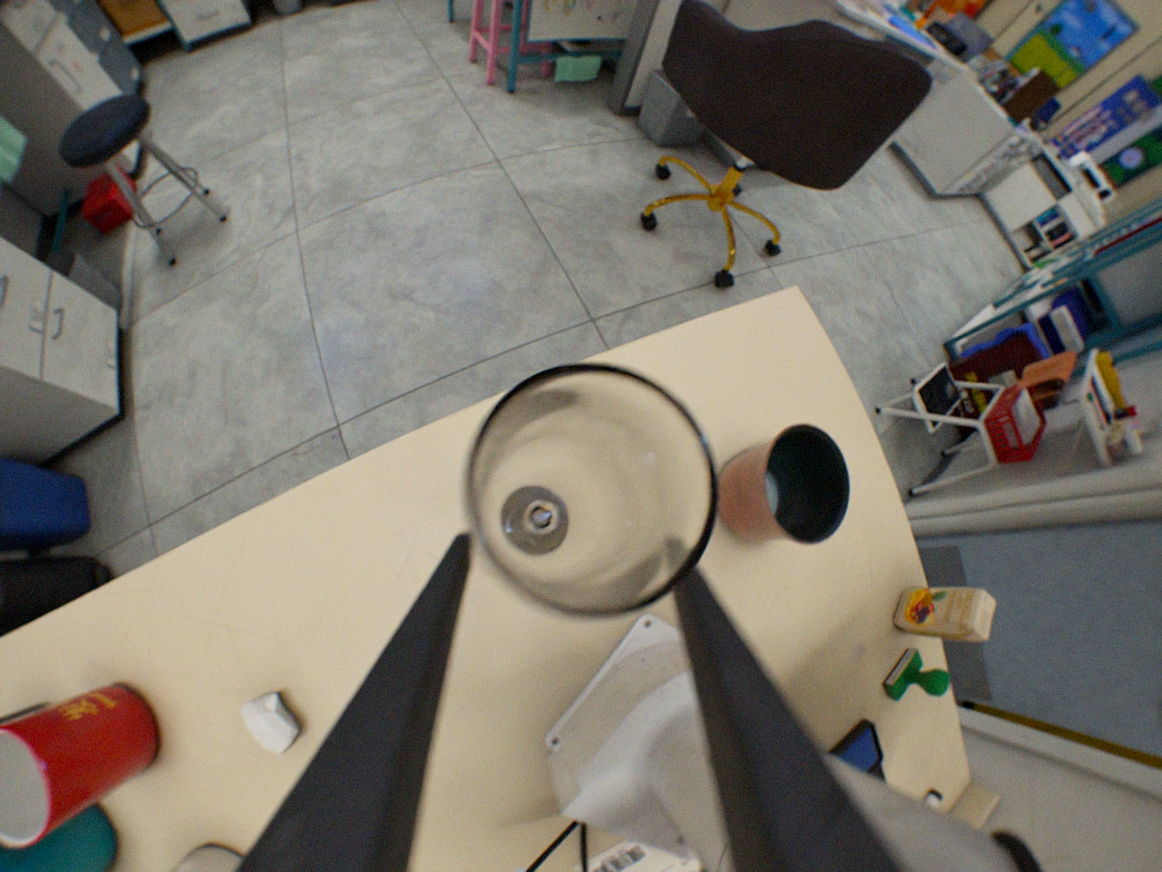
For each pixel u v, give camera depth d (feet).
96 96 2.454
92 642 0.601
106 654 0.606
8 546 1.712
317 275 3.663
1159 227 2.262
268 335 3.423
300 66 4.477
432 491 0.920
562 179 4.479
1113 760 0.619
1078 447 2.340
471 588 0.885
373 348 3.602
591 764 0.608
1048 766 0.789
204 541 0.765
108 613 0.636
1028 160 6.188
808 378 1.187
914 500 4.220
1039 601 2.405
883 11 2.665
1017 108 4.562
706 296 4.388
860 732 0.898
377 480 0.901
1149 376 2.165
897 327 5.079
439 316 3.789
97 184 2.925
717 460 1.061
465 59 4.980
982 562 3.042
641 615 0.924
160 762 0.571
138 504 2.720
